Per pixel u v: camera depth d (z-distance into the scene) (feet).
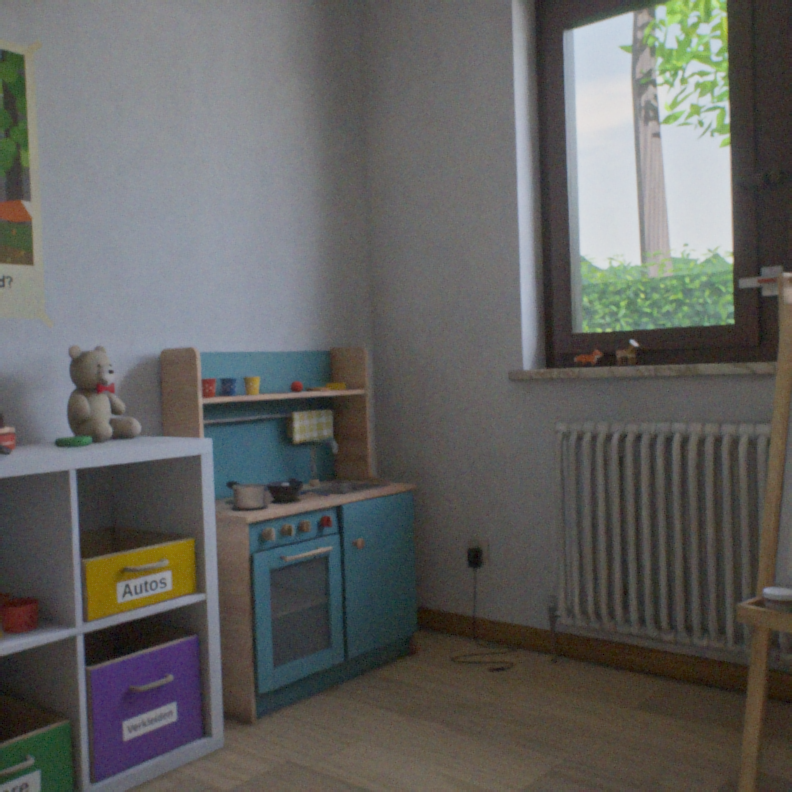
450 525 10.287
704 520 8.217
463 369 10.083
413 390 10.552
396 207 10.603
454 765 6.901
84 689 6.430
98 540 7.813
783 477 6.155
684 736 7.285
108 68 8.139
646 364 9.185
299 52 10.025
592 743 7.212
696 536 8.032
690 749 7.038
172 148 8.675
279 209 9.760
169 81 8.657
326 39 10.367
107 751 6.606
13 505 6.888
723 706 7.884
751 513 7.943
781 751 6.946
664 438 8.238
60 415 7.734
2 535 7.018
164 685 7.009
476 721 7.742
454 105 10.016
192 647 7.227
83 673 6.425
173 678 7.077
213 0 9.087
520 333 9.591
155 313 8.501
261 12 9.591
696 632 8.069
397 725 7.715
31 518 6.723
